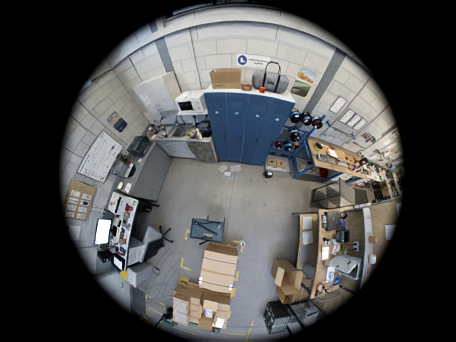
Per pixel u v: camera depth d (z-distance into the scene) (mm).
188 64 869
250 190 2256
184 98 1112
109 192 1182
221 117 1277
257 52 688
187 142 1822
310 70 689
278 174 2419
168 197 2180
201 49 690
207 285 1021
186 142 1876
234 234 1853
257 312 999
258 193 2222
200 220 1302
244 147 1865
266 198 2168
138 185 1537
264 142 1627
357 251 617
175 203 2122
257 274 1458
